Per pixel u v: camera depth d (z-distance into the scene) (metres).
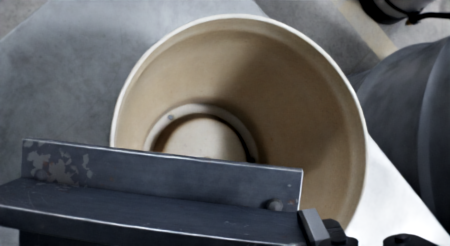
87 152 0.232
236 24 0.348
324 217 0.369
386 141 1.043
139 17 0.432
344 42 1.558
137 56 0.427
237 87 0.416
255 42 0.372
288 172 0.228
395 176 0.488
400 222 0.483
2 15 1.257
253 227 0.197
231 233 0.186
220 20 0.338
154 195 0.232
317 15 1.542
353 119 0.363
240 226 0.197
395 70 1.155
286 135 0.419
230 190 0.230
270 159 0.428
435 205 0.897
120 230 0.182
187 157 0.232
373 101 1.148
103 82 0.415
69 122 0.402
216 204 0.228
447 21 1.708
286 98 0.407
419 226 0.489
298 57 0.370
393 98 1.073
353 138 0.365
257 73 0.403
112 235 0.182
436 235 0.495
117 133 0.348
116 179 0.232
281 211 0.227
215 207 0.223
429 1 1.428
